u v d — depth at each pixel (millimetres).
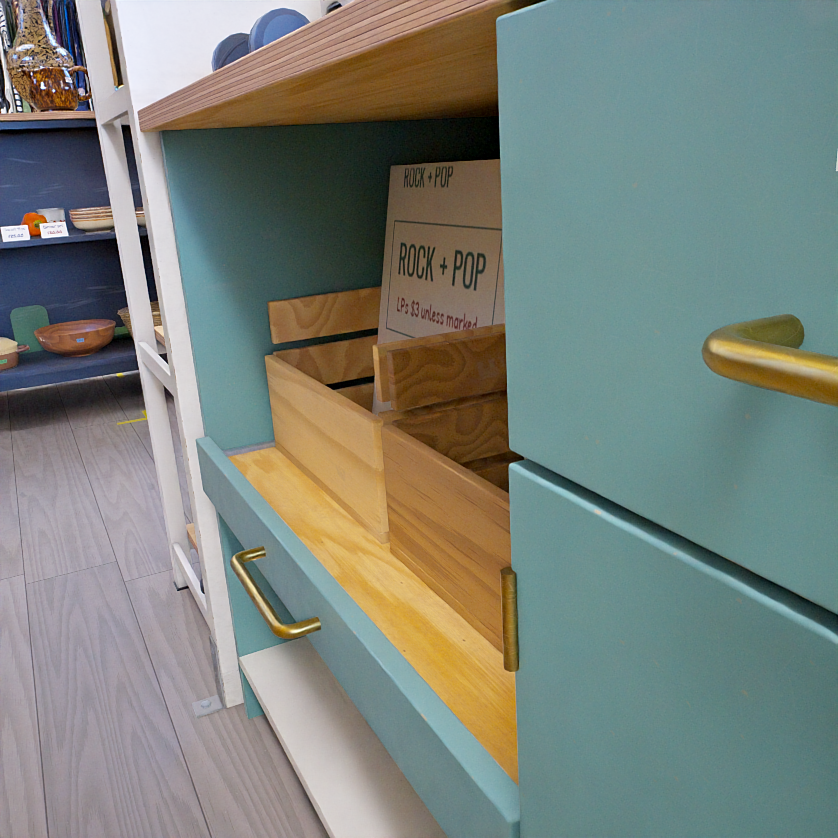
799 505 219
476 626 653
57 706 1284
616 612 303
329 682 1119
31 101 2718
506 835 435
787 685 235
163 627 1488
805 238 202
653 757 299
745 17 206
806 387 169
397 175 1053
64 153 2911
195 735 1197
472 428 790
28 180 2881
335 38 427
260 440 1125
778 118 203
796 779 239
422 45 388
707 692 266
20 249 2921
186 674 1344
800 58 194
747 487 234
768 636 238
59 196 2937
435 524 687
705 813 279
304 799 1062
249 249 1055
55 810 1073
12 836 1035
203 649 1411
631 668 301
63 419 2831
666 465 263
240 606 1172
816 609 230
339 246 1109
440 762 501
